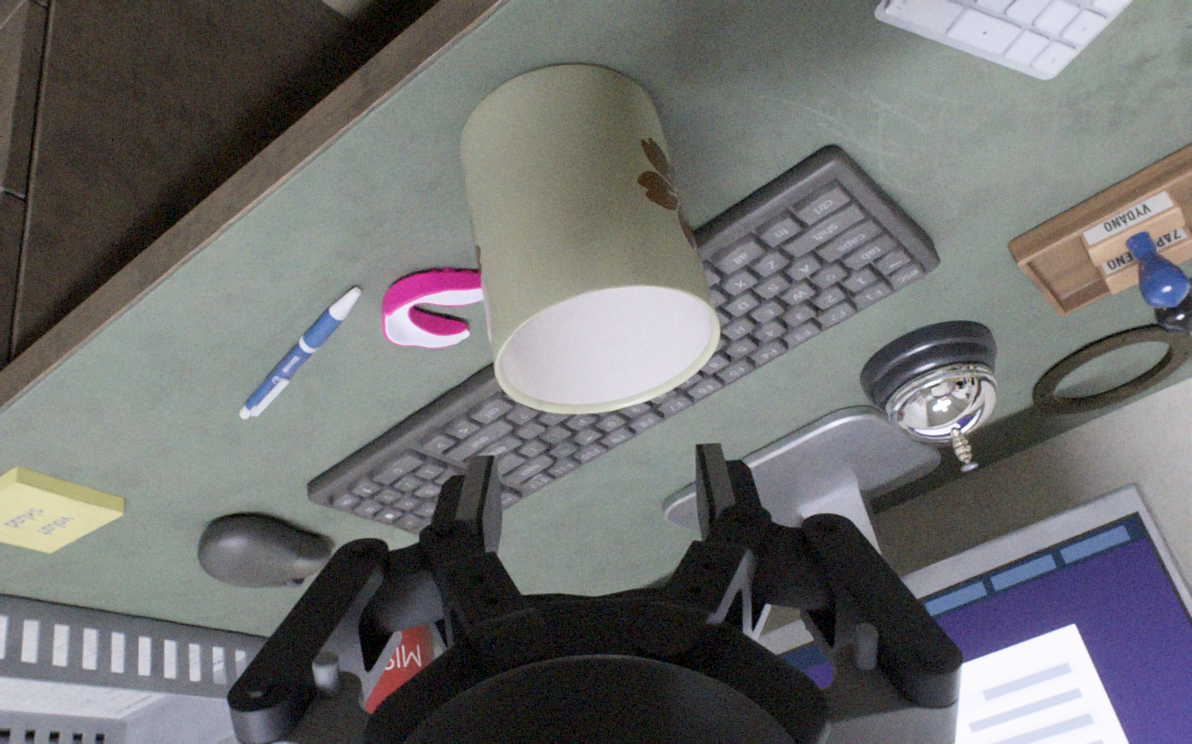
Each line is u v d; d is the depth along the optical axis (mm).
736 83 490
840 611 217
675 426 779
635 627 191
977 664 746
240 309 558
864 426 818
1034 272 664
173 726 1048
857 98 516
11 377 595
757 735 151
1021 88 534
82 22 926
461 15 438
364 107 460
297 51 1185
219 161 991
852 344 727
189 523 754
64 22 908
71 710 1019
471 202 462
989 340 735
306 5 1246
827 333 707
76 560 767
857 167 553
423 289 549
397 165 491
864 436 834
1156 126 585
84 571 785
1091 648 704
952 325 724
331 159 479
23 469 647
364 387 648
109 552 767
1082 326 774
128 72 945
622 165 432
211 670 907
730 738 146
